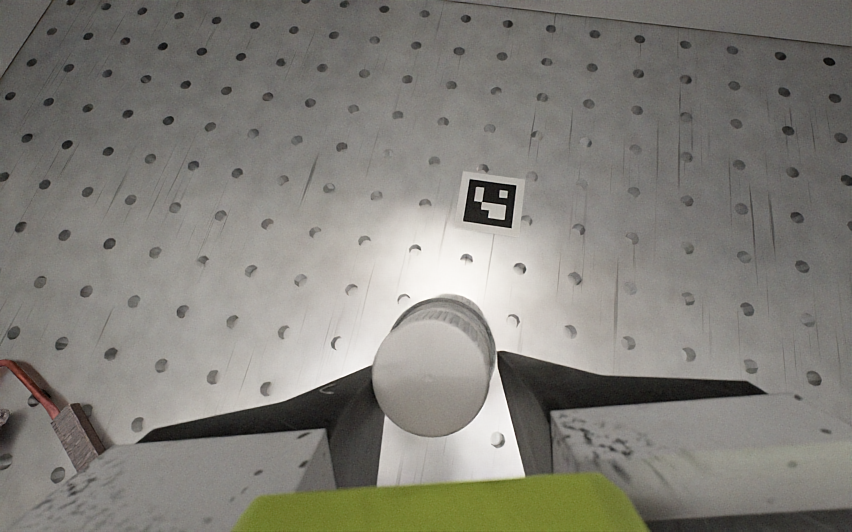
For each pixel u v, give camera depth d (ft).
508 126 1.284
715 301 1.079
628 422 0.176
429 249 1.158
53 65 1.440
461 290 1.115
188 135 1.319
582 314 1.081
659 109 1.283
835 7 1.227
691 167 1.212
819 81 1.295
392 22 1.446
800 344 1.035
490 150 1.257
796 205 1.159
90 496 0.166
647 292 1.093
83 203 1.250
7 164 1.308
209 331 1.104
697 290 1.090
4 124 1.362
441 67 1.371
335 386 0.299
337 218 1.201
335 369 1.058
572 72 1.343
